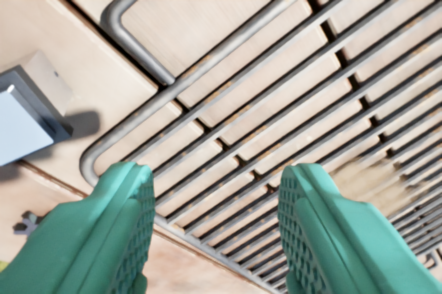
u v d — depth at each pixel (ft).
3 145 0.617
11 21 0.689
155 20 0.759
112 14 0.675
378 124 1.176
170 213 1.195
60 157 0.932
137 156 0.949
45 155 0.916
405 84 1.048
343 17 0.870
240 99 0.951
